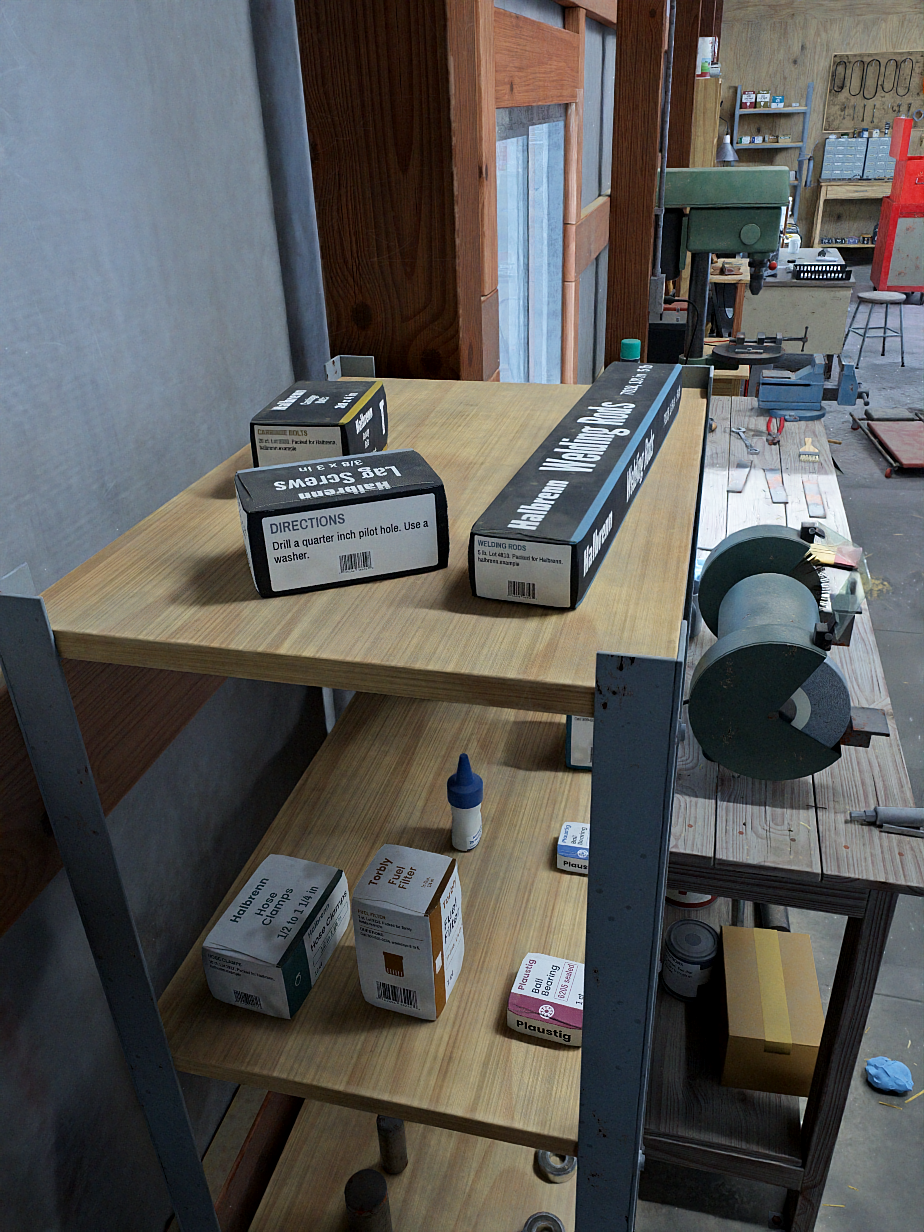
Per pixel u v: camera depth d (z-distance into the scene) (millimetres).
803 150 10385
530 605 504
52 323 619
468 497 643
